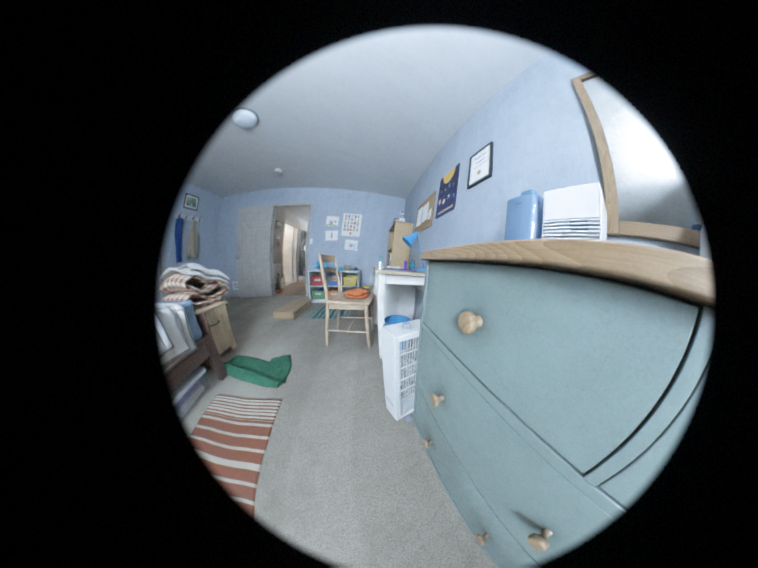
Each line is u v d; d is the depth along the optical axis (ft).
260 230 5.177
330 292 7.643
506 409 0.496
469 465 0.657
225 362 1.373
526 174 1.584
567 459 0.221
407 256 7.354
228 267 4.430
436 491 1.012
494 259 0.532
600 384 0.218
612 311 0.214
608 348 0.217
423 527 0.545
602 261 0.204
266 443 0.791
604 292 0.233
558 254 0.306
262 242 5.521
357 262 9.408
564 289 0.339
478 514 0.448
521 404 0.442
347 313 6.531
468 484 0.626
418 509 0.762
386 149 4.152
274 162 2.795
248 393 1.288
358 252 9.237
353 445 1.440
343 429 1.640
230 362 1.503
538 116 0.961
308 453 1.040
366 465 1.207
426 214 5.365
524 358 0.460
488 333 0.636
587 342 0.272
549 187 1.329
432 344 1.198
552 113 0.753
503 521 0.277
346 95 1.285
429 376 1.265
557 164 1.107
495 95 1.388
